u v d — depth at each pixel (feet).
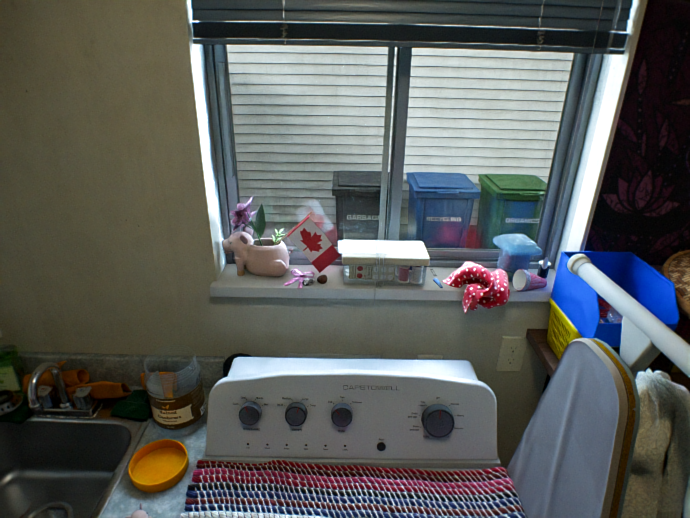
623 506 2.185
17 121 3.111
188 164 3.248
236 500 3.019
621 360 2.105
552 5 2.853
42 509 3.578
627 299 2.138
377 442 3.301
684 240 3.436
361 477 3.203
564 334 3.349
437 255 4.043
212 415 3.276
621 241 3.443
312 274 3.702
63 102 3.056
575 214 3.604
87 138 3.165
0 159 3.229
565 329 3.339
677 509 2.233
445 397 3.268
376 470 3.251
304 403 3.269
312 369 3.415
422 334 3.891
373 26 2.875
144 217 3.427
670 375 3.303
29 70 2.964
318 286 3.608
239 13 2.876
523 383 4.129
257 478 3.169
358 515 2.943
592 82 3.295
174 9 2.810
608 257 3.406
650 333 1.942
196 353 3.989
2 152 3.207
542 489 2.723
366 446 3.304
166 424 3.488
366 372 3.268
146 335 3.907
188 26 2.874
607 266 3.439
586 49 2.924
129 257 3.577
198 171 3.270
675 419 2.082
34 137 3.160
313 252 3.721
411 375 3.263
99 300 3.753
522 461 2.993
